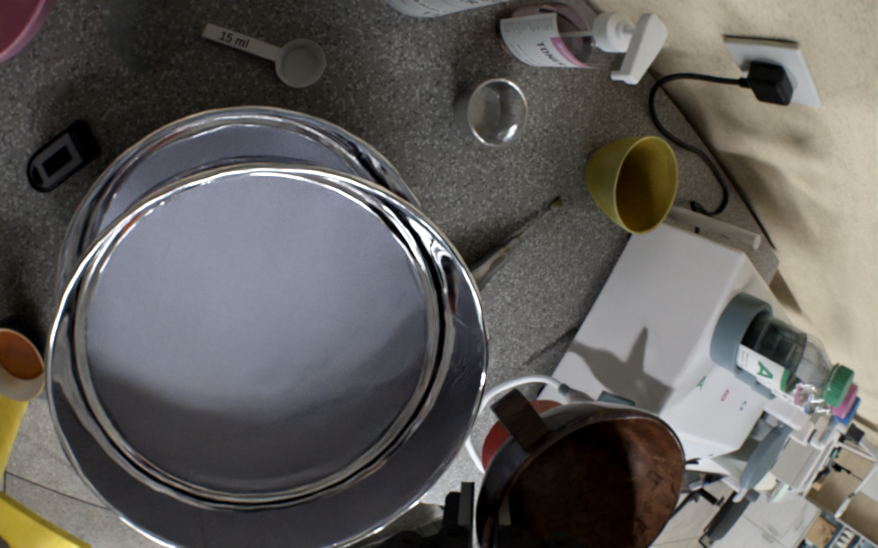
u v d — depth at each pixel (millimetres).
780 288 1056
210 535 267
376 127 401
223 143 348
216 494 301
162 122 319
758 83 366
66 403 204
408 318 332
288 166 207
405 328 334
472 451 566
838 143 395
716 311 440
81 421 222
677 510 2979
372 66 382
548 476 274
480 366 300
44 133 273
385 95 395
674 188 492
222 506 301
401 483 325
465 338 311
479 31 412
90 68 276
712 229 515
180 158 333
